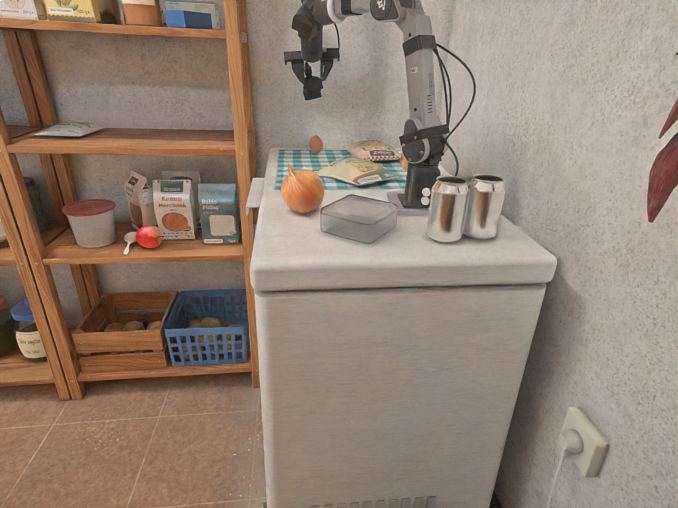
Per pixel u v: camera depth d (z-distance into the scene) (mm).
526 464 1046
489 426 937
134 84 1440
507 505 1147
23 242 1321
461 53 1377
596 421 803
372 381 849
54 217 1602
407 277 754
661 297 658
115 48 1391
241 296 1794
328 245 790
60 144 1230
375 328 794
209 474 1322
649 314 680
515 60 1055
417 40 855
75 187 1563
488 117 1198
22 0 1131
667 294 648
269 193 1056
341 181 1162
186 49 1411
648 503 697
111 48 1390
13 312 1534
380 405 878
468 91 1327
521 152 1032
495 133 1159
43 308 1416
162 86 1450
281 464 921
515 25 1055
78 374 1554
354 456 934
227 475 1320
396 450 939
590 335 811
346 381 842
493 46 1166
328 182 1150
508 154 1092
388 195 1026
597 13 783
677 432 641
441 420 914
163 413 1530
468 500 1037
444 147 946
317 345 797
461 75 1378
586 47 810
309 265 727
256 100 1498
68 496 1257
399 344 816
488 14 1193
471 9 1301
